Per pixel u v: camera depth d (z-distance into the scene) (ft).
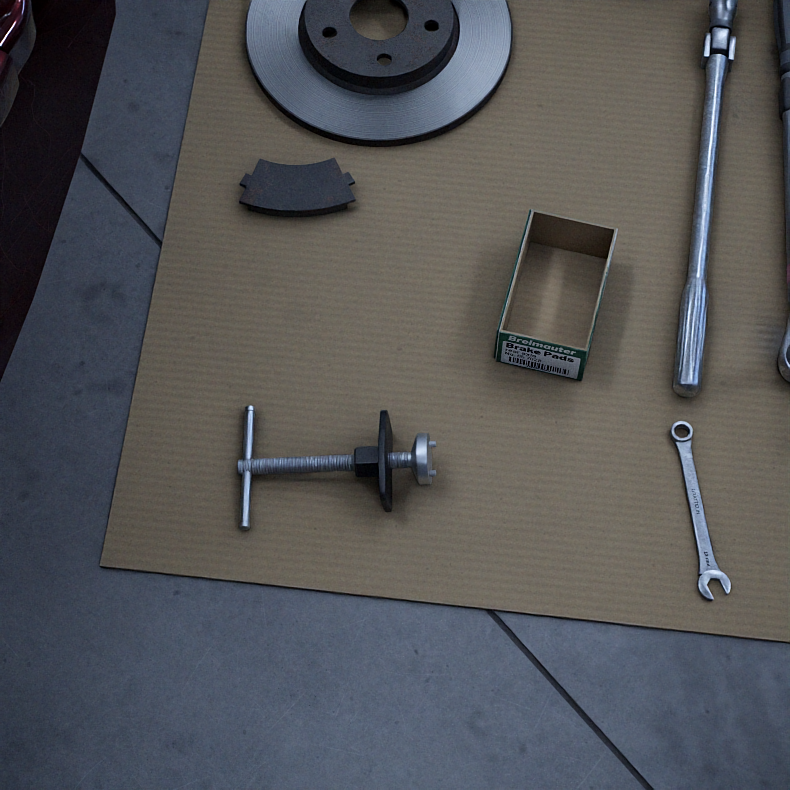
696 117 6.979
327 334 6.573
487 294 6.649
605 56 7.091
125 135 6.928
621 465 6.375
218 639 6.108
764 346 6.576
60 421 6.432
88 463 6.366
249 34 7.064
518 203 6.811
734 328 6.604
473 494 6.323
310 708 6.014
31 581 6.184
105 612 6.142
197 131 6.924
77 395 6.474
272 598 6.170
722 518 6.297
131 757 5.938
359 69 6.914
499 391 6.488
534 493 6.327
